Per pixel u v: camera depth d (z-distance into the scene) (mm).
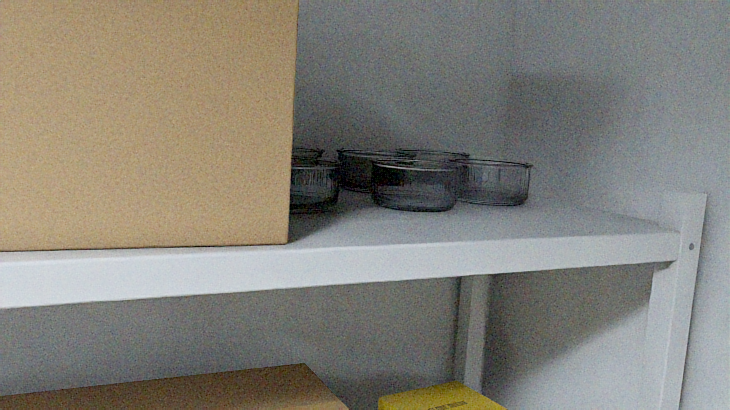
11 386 798
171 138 483
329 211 695
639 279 835
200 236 501
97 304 827
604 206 882
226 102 493
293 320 945
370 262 545
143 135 475
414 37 960
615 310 868
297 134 906
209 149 494
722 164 736
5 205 450
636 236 674
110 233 477
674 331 717
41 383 813
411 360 1043
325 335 971
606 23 875
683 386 782
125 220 480
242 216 511
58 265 443
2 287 431
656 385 730
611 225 715
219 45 485
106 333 837
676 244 701
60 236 465
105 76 460
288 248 517
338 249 532
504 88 1041
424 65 974
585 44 907
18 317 790
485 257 595
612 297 872
